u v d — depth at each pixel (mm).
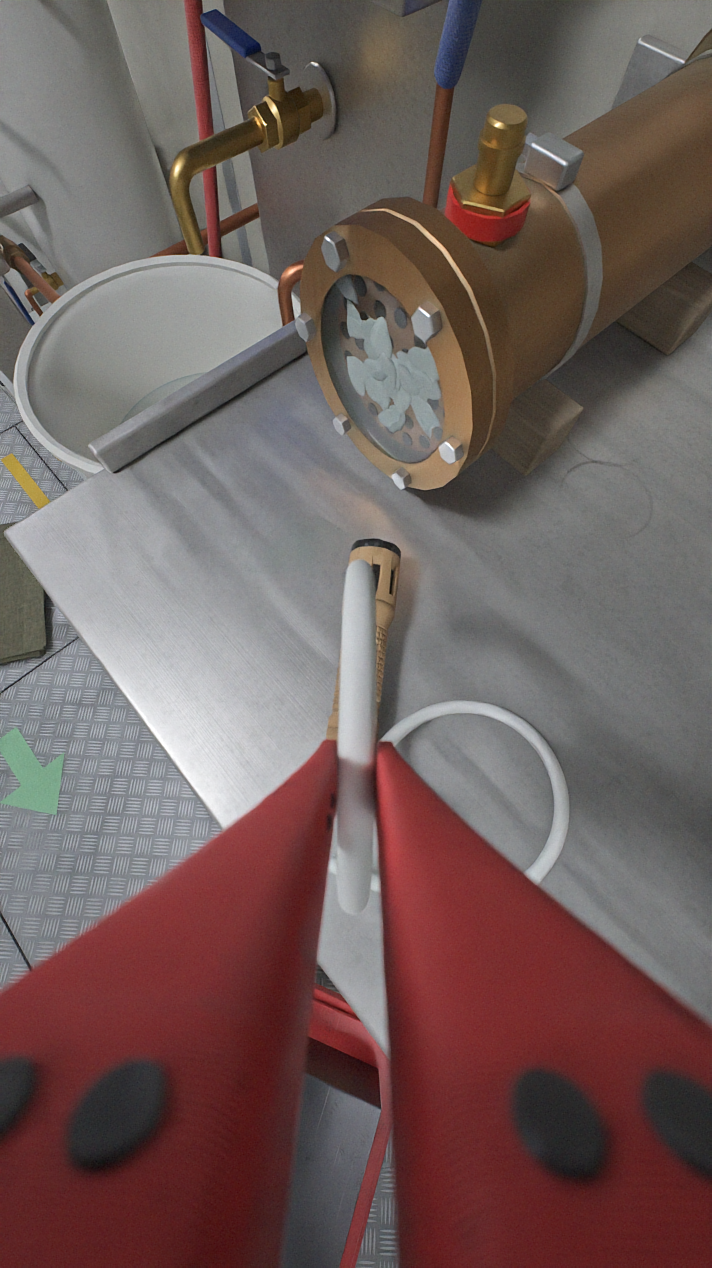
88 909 981
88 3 599
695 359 349
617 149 211
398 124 369
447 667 261
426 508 297
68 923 971
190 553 283
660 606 277
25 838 1026
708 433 324
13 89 609
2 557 1233
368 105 378
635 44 371
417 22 313
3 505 1324
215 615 269
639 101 229
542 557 287
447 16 269
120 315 556
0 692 1140
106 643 262
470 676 259
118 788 1066
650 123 218
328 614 270
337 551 285
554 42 407
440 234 166
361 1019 204
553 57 414
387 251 166
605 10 372
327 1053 767
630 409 330
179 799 1060
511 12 416
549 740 248
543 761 240
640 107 225
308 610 271
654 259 237
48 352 501
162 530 288
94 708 1129
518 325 198
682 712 254
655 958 214
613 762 244
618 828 233
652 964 213
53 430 463
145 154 756
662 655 266
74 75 623
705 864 228
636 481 308
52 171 693
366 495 300
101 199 740
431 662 262
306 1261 630
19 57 586
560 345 227
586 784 240
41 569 277
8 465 1371
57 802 1052
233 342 621
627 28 369
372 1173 736
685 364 347
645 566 286
